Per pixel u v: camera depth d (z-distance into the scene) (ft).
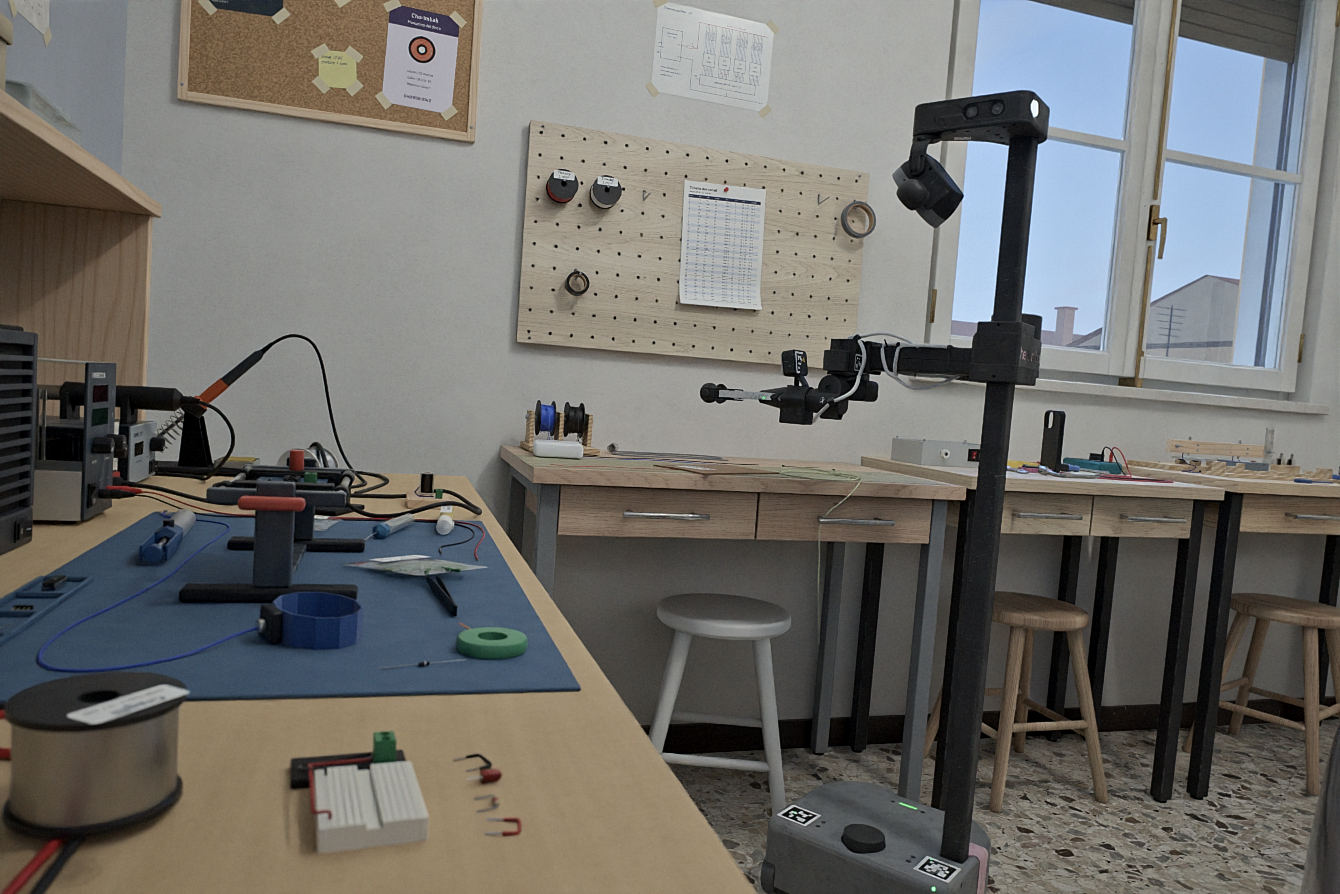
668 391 7.256
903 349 5.259
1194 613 9.041
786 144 7.371
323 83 6.298
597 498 5.512
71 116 5.067
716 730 7.584
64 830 0.954
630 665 7.357
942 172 4.788
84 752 0.957
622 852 1.037
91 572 2.120
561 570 7.124
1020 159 4.739
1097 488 6.624
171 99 6.073
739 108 7.230
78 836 0.955
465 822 1.080
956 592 6.520
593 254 6.903
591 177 6.850
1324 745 8.840
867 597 7.711
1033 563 8.422
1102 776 7.128
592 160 6.841
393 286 6.585
